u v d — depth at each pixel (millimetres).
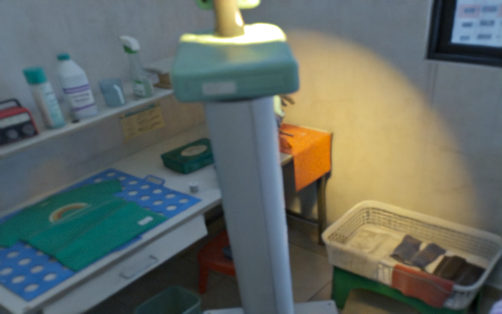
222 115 842
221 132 868
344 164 2212
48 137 1473
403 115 1884
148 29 1922
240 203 963
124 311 2210
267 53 825
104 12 1757
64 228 1565
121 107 1665
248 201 956
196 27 2100
